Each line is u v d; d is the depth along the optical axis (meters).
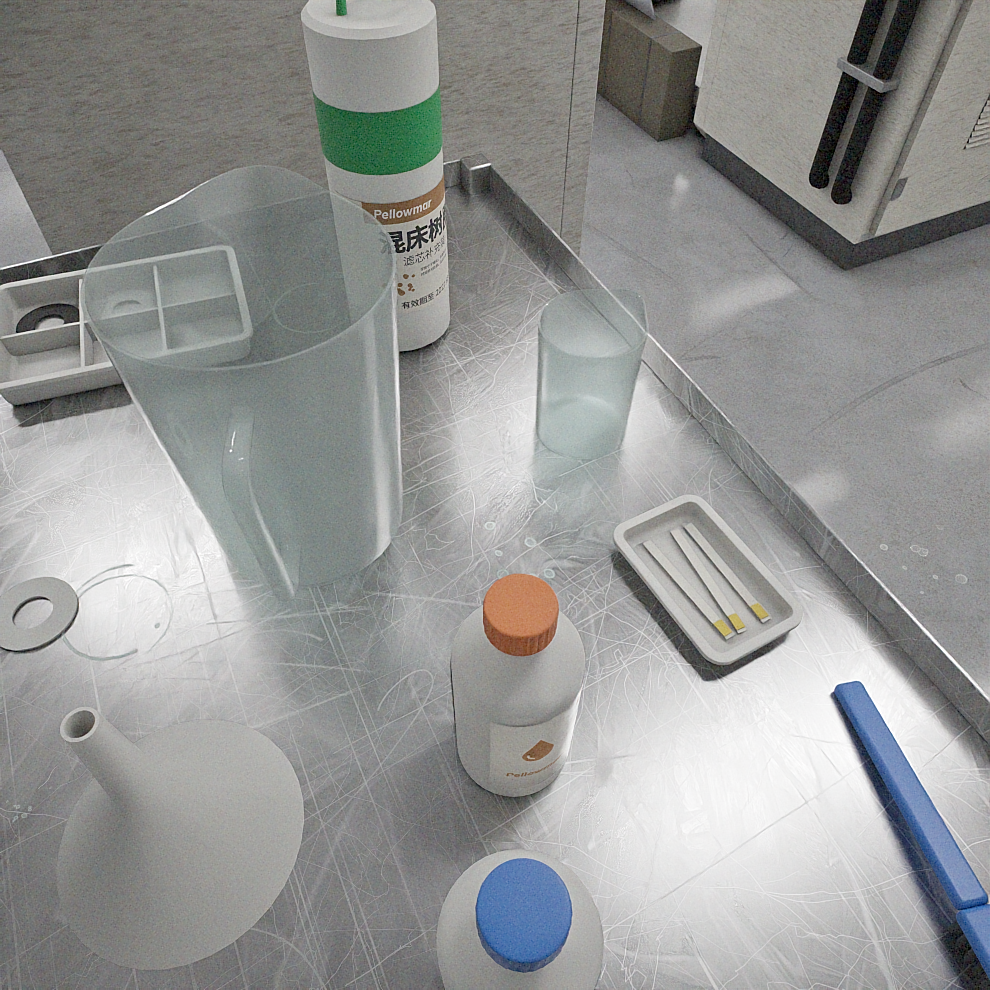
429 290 0.598
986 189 2.001
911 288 2.008
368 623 0.481
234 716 0.443
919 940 0.375
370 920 0.379
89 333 0.632
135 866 0.353
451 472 0.556
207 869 0.364
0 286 0.645
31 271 0.672
